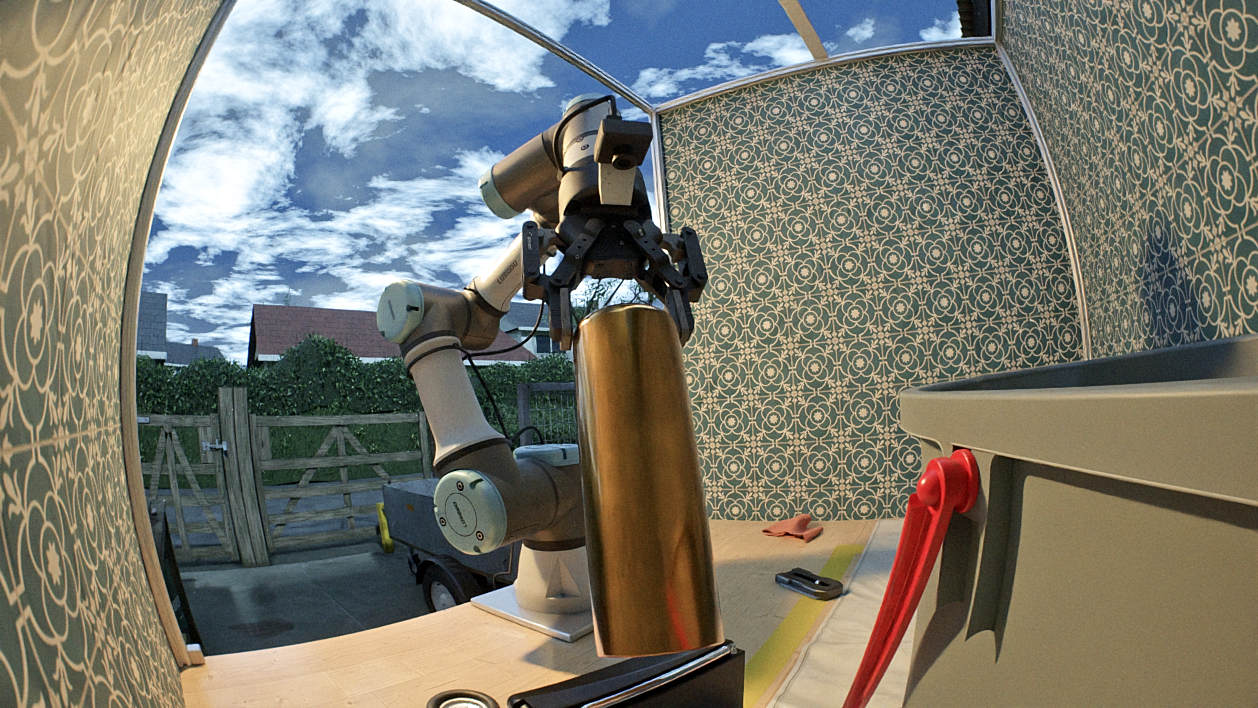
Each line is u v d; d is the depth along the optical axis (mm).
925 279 817
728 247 1050
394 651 413
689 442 278
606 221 386
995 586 86
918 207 821
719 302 1059
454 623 518
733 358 1037
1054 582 62
